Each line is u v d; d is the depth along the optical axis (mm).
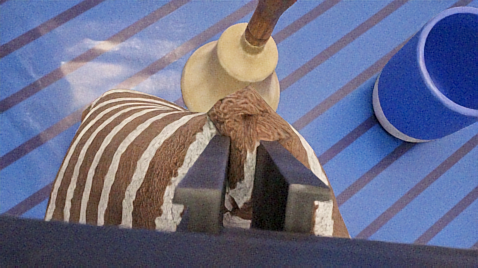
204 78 316
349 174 352
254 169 111
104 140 205
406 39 383
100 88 326
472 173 373
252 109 109
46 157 311
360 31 375
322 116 356
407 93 311
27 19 324
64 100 320
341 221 163
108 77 328
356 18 377
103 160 194
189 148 129
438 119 308
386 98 333
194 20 349
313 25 368
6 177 304
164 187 139
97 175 198
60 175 262
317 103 357
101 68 329
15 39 320
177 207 135
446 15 303
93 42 331
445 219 362
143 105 230
